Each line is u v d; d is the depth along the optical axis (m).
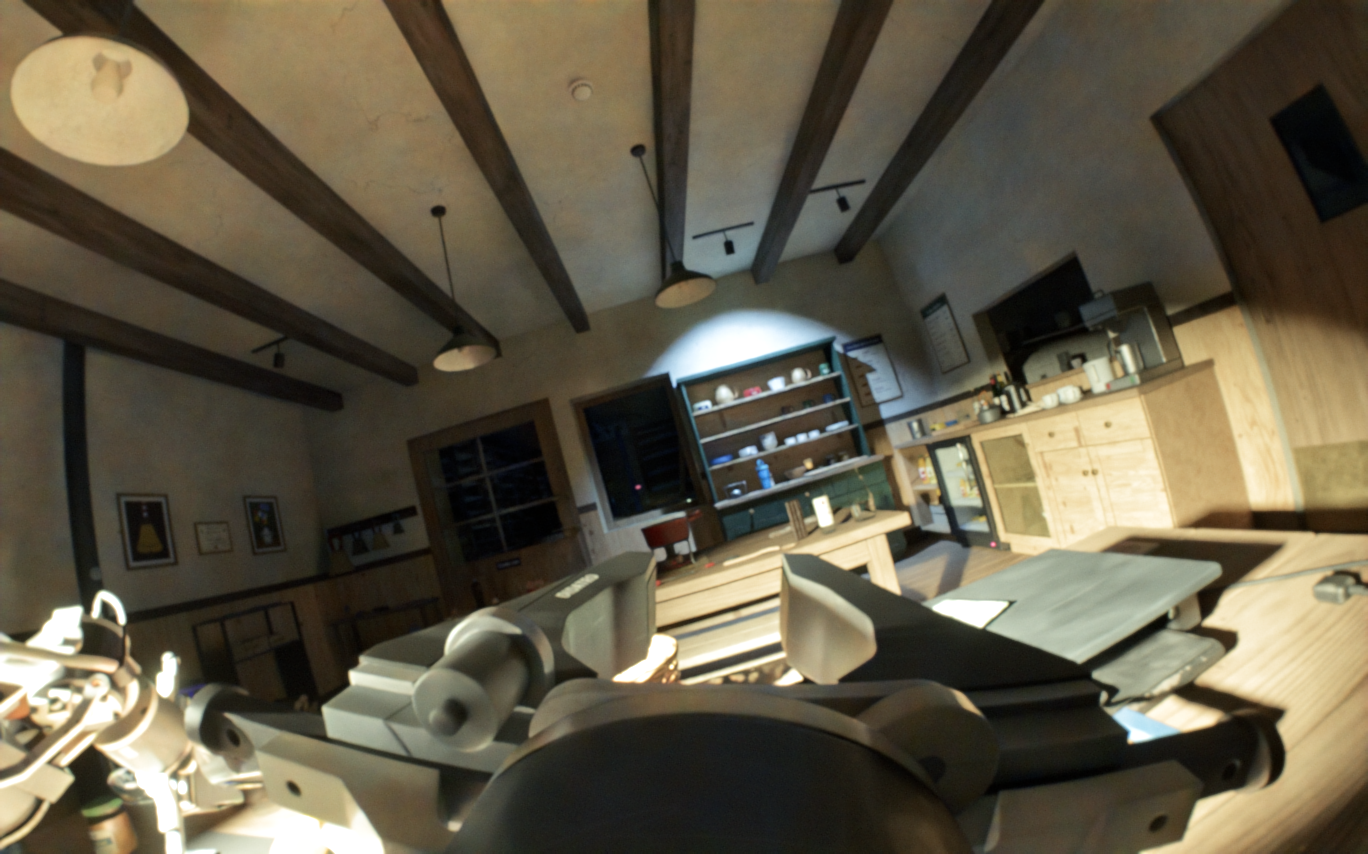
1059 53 1.997
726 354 4.556
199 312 2.526
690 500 4.627
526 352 4.611
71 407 1.981
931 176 3.521
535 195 2.688
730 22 1.813
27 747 0.173
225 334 2.869
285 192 1.784
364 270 2.828
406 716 0.065
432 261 3.003
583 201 2.884
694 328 4.593
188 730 0.063
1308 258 1.217
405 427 4.560
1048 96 2.195
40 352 1.984
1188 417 1.733
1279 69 1.058
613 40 1.782
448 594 4.303
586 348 4.599
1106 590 0.411
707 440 4.202
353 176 2.057
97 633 0.217
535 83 1.899
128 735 0.218
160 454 2.793
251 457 3.729
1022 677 0.065
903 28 1.976
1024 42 2.124
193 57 1.177
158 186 1.586
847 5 1.744
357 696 0.068
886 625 0.090
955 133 2.988
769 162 2.959
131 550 2.378
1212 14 1.182
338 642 4.013
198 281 2.057
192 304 2.425
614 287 4.242
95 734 0.207
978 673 0.068
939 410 4.441
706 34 1.856
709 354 4.560
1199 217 1.621
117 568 2.250
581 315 4.207
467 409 4.562
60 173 1.262
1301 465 1.422
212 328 2.740
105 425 2.386
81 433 2.009
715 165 2.864
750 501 3.934
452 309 3.501
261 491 3.751
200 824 0.556
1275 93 1.114
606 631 0.117
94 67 0.575
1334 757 0.183
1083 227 2.317
